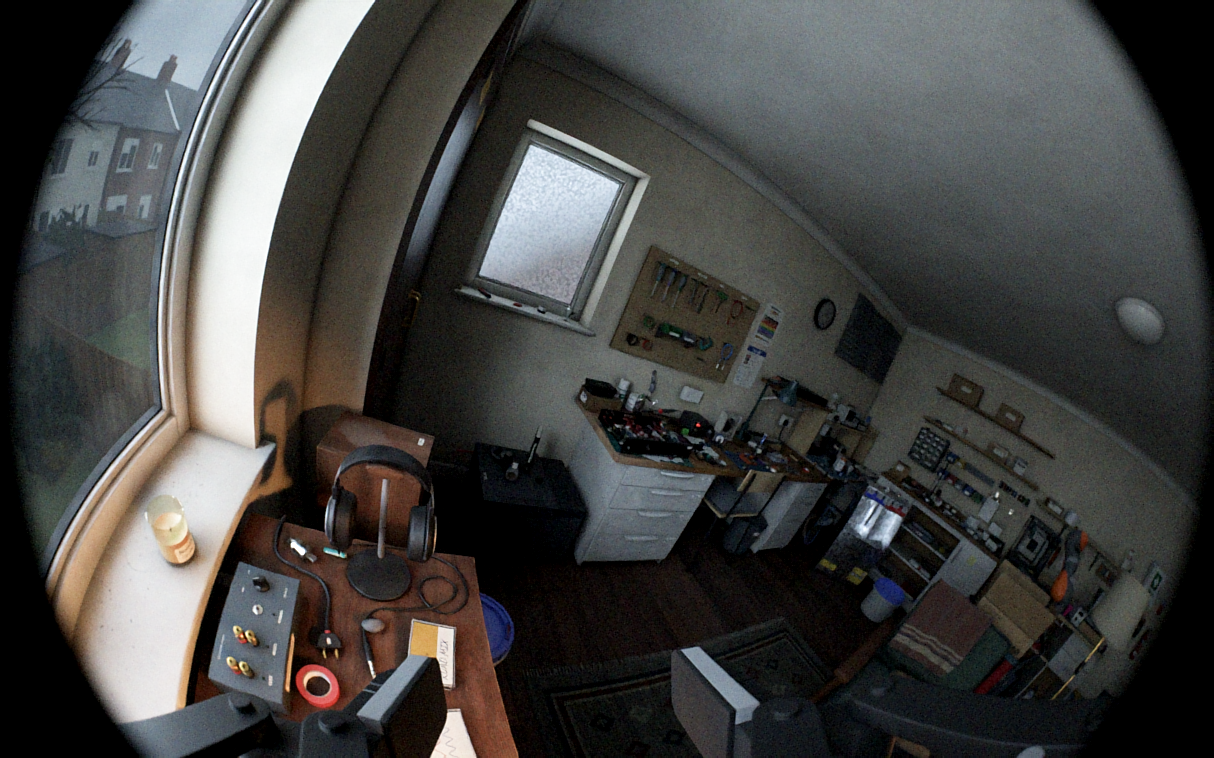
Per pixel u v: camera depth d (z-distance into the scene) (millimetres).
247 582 299
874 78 727
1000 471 2137
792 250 2364
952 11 292
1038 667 826
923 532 2504
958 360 2772
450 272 1660
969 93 498
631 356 2212
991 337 1995
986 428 2372
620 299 2046
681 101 1510
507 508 1553
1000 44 261
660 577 2010
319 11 268
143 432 264
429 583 544
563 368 2080
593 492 1923
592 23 1052
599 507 1836
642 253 1987
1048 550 1354
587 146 1684
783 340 2647
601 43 1194
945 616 1005
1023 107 366
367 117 592
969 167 783
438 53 609
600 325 2063
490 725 346
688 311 2211
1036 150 445
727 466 2024
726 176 1976
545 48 1322
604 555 1889
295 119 348
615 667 1305
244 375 457
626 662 1353
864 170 1303
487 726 343
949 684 797
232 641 209
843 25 586
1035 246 802
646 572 2014
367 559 511
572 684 1156
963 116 598
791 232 2303
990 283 1370
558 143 1733
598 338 2089
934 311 2446
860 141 1113
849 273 2684
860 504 2666
